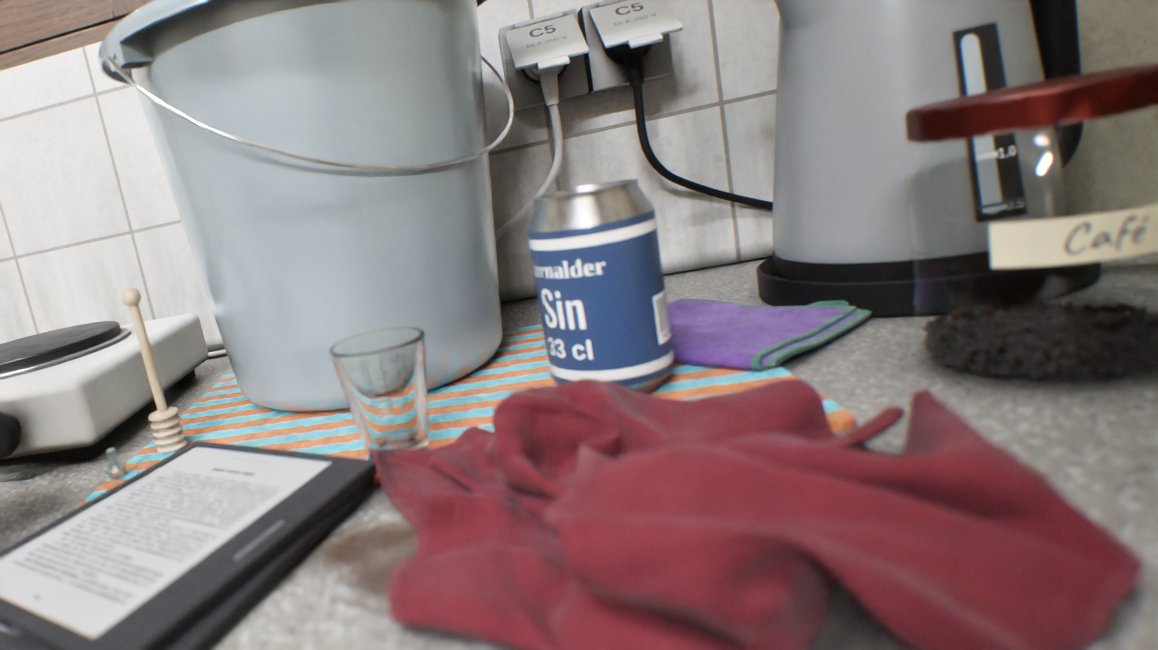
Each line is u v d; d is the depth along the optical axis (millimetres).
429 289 451
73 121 774
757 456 234
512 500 291
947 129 313
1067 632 174
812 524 200
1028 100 287
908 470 207
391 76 416
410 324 451
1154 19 448
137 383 555
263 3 398
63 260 812
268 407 502
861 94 436
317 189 424
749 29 631
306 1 397
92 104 765
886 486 211
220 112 426
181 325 652
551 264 382
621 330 371
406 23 415
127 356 549
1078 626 175
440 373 465
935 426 227
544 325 404
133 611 262
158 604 263
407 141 427
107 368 518
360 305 443
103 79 757
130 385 544
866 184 441
